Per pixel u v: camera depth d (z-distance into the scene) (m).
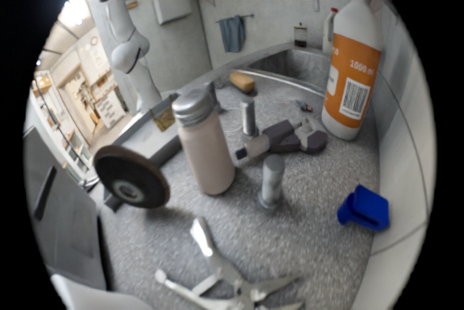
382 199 0.077
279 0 0.661
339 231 0.112
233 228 0.147
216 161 0.143
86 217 0.128
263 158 0.200
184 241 0.144
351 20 0.080
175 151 0.240
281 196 0.138
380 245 0.067
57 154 0.586
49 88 0.900
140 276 0.115
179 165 0.222
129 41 0.413
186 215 0.165
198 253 0.134
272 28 0.868
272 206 0.134
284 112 0.260
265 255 0.122
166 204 0.179
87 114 3.371
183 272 0.121
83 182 0.215
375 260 0.063
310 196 0.149
